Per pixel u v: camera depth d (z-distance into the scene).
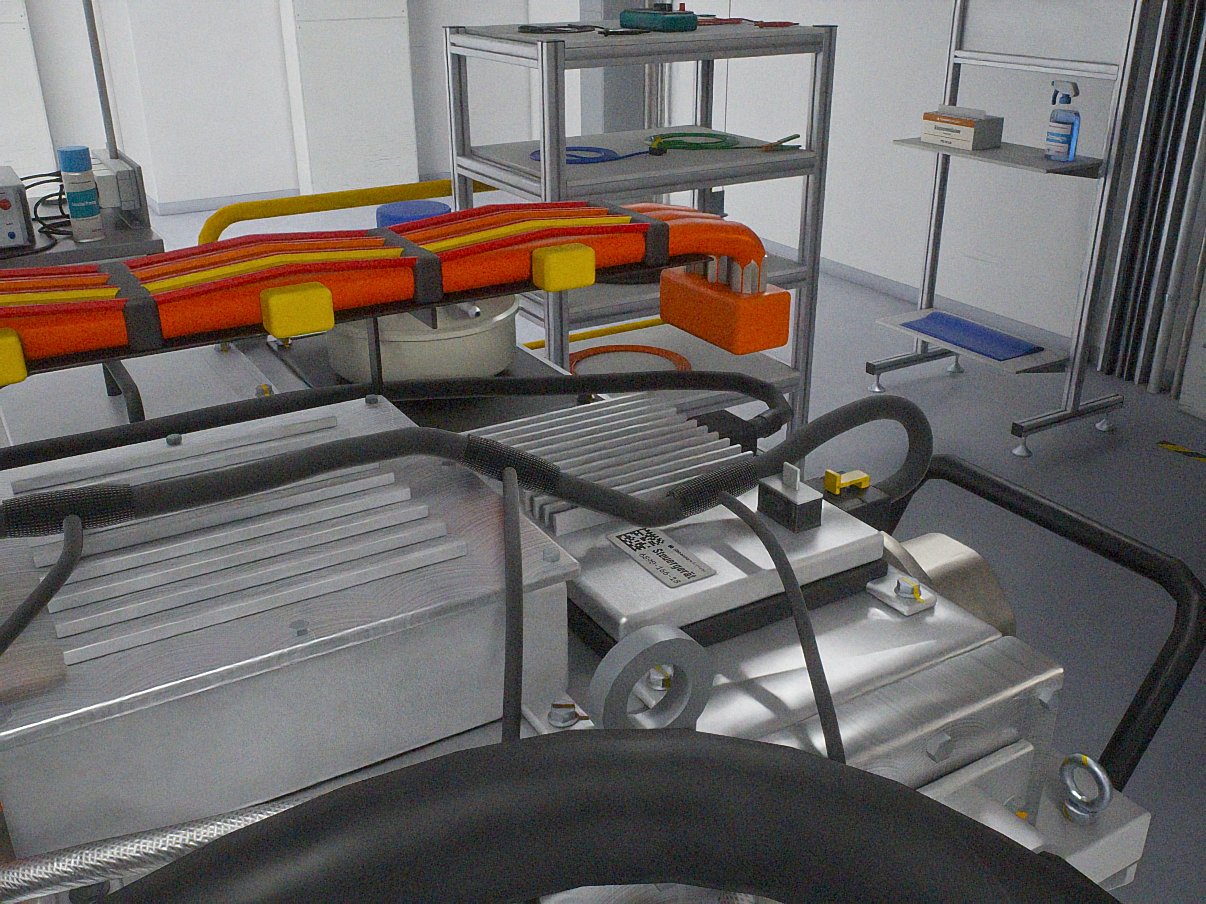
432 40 7.357
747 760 0.365
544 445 0.678
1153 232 4.047
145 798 0.425
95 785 0.413
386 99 7.076
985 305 4.831
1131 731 0.983
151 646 0.432
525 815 0.341
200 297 0.561
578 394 0.770
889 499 0.639
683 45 2.403
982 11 3.695
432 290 0.613
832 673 0.534
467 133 2.717
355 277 0.596
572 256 0.628
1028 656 0.546
